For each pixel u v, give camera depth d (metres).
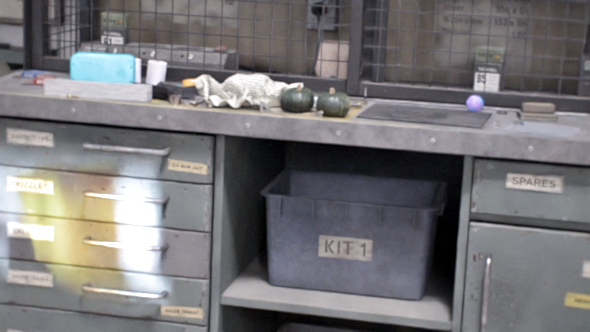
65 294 2.697
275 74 2.814
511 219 2.464
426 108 2.636
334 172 2.919
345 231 2.657
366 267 2.668
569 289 2.446
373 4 2.748
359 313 2.586
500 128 2.454
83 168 2.627
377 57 2.743
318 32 2.927
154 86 2.606
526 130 2.438
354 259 2.668
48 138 2.629
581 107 2.639
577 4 2.961
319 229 2.668
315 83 2.787
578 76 2.826
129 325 2.678
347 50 2.947
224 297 2.648
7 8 3.268
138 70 2.794
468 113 2.593
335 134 2.457
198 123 2.517
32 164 2.652
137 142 2.588
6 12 3.271
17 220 2.687
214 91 2.571
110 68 2.670
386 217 2.629
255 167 2.866
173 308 2.645
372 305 2.629
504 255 2.461
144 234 2.627
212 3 3.160
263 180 2.962
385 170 3.140
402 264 2.649
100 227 2.646
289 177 2.925
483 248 2.468
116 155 2.604
